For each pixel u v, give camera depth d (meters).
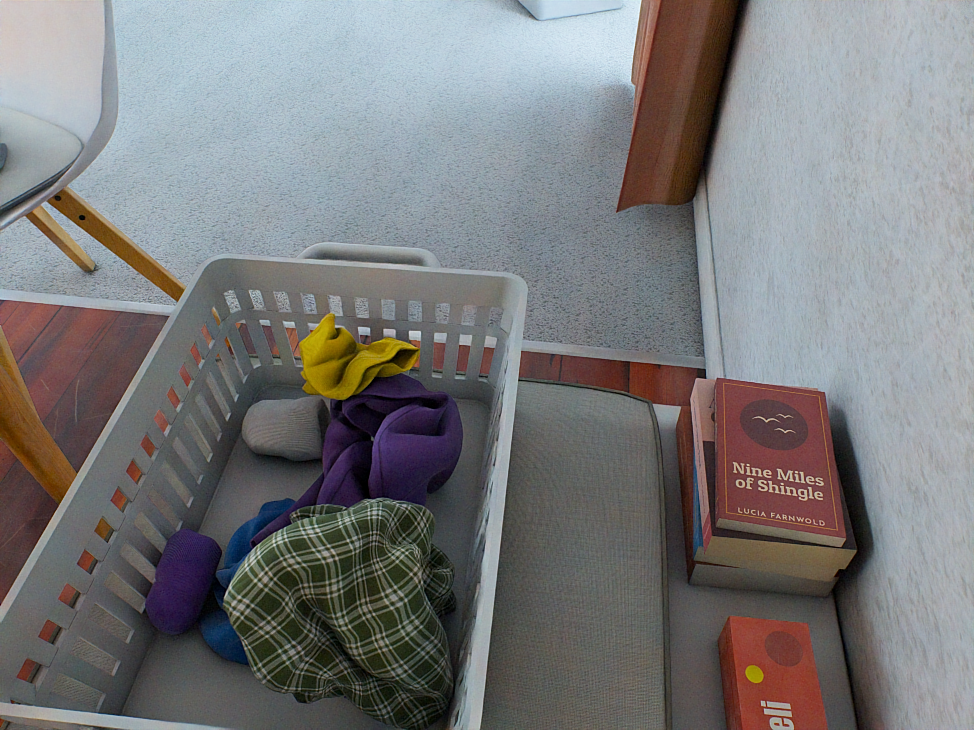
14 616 0.536
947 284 0.607
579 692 0.656
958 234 0.598
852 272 0.817
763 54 1.360
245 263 0.804
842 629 0.747
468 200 1.955
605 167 2.062
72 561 0.592
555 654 0.679
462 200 1.955
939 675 0.560
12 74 1.346
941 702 0.553
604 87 2.380
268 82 2.406
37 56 1.311
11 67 1.343
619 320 1.642
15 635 0.536
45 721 0.487
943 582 0.567
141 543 0.674
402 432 0.701
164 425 1.443
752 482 0.724
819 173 0.967
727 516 0.698
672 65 1.655
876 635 0.671
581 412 0.877
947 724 0.543
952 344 0.590
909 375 0.658
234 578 0.548
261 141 2.158
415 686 0.587
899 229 0.709
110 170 2.055
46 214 1.546
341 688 0.573
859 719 0.688
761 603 0.763
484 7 2.815
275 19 2.743
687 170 1.841
